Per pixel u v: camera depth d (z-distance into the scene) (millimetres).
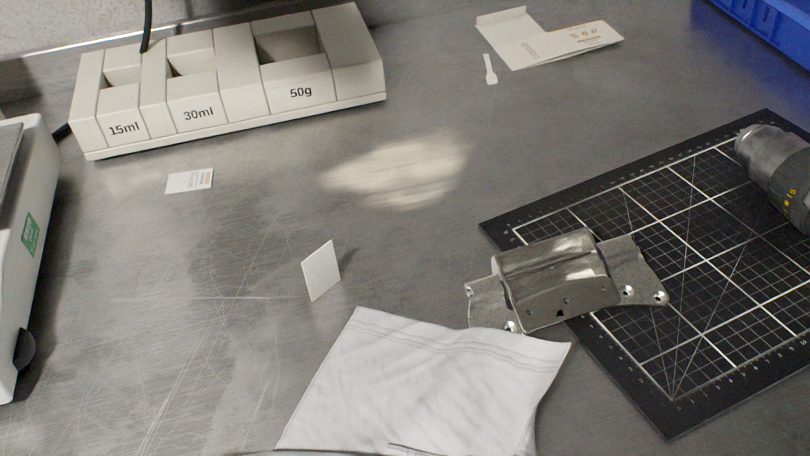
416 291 514
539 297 472
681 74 692
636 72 703
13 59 761
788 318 458
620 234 531
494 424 423
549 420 424
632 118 646
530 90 700
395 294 513
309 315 507
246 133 694
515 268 500
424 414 425
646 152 607
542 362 439
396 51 788
